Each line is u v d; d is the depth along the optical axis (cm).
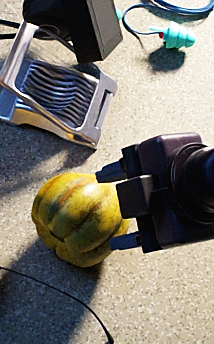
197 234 82.0
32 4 103.8
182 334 96.5
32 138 105.4
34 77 106.4
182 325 96.9
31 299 97.4
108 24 104.8
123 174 87.7
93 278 98.6
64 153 104.8
